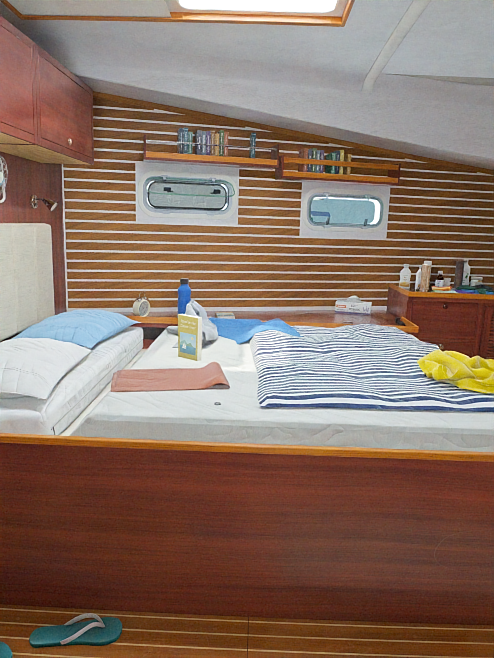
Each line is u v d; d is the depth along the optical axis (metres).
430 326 3.134
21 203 2.447
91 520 1.531
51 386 1.613
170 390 1.720
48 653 1.422
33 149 2.130
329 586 1.559
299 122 2.935
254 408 1.578
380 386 1.723
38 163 2.616
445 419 1.536
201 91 2.695
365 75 2.692
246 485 1.498
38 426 1.513
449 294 3.079
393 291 3.432
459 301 3.085
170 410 1.537
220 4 1.992
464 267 3.506
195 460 1.485
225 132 2.997
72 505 1.522
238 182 3.183
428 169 3.469
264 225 3.273
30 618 1.547
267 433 1.495
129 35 2.281
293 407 1.598
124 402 1.591
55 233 2.874
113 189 3.012
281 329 2.497
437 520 1.508
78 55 2.487
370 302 3.424
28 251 2.443
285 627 1.551
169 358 2.122
